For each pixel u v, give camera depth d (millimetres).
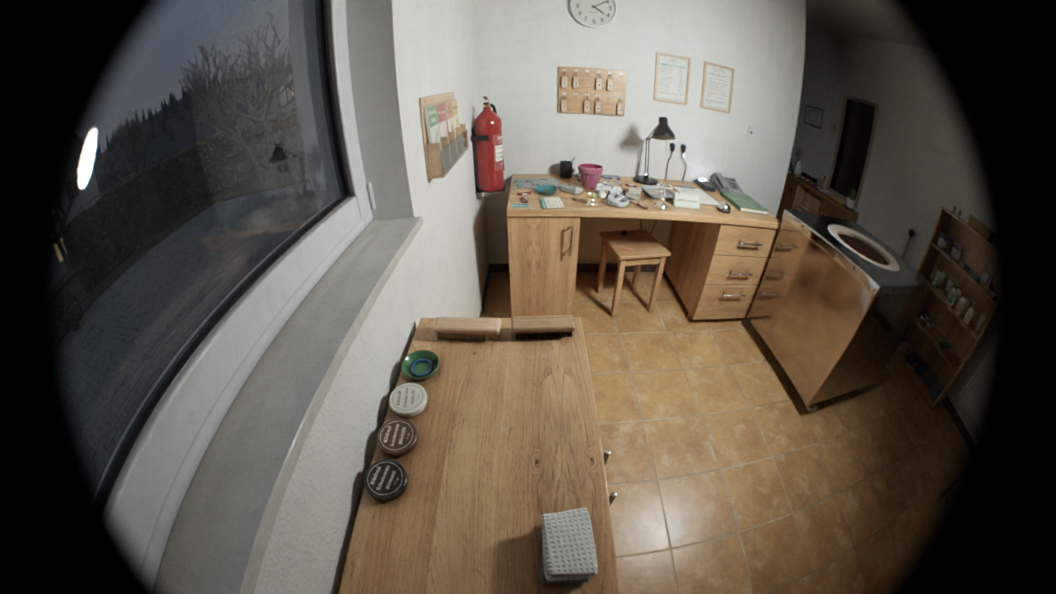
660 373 1724
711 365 1744
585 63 1713
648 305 2149
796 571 740
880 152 1715
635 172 2113
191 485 236
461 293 1522
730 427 1396
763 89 1668
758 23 1389
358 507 488
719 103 1777
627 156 2052
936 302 1243
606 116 1905
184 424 241
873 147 1790
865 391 1393
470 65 1535
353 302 554
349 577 352
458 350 776
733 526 994
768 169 2007
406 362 724
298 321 510
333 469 435
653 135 1646
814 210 2828
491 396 668
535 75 1768
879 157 1744
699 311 1962
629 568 933
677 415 1493
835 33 1685
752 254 1714
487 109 1620
